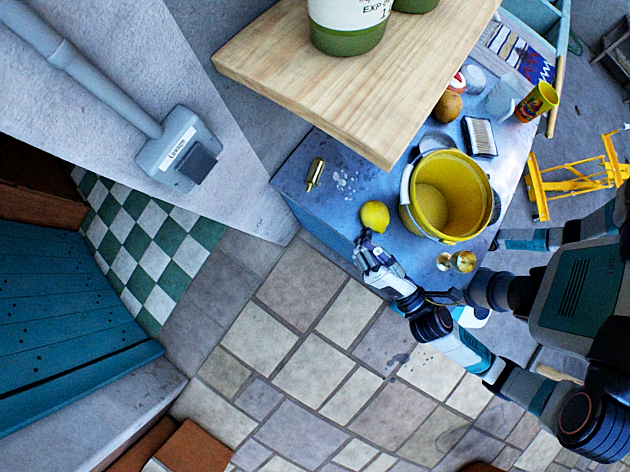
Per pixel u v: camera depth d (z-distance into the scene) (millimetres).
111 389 803
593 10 1182
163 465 808
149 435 1011
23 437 316
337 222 537
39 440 358
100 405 686
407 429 1212
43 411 433
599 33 1330
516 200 1373
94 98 129
